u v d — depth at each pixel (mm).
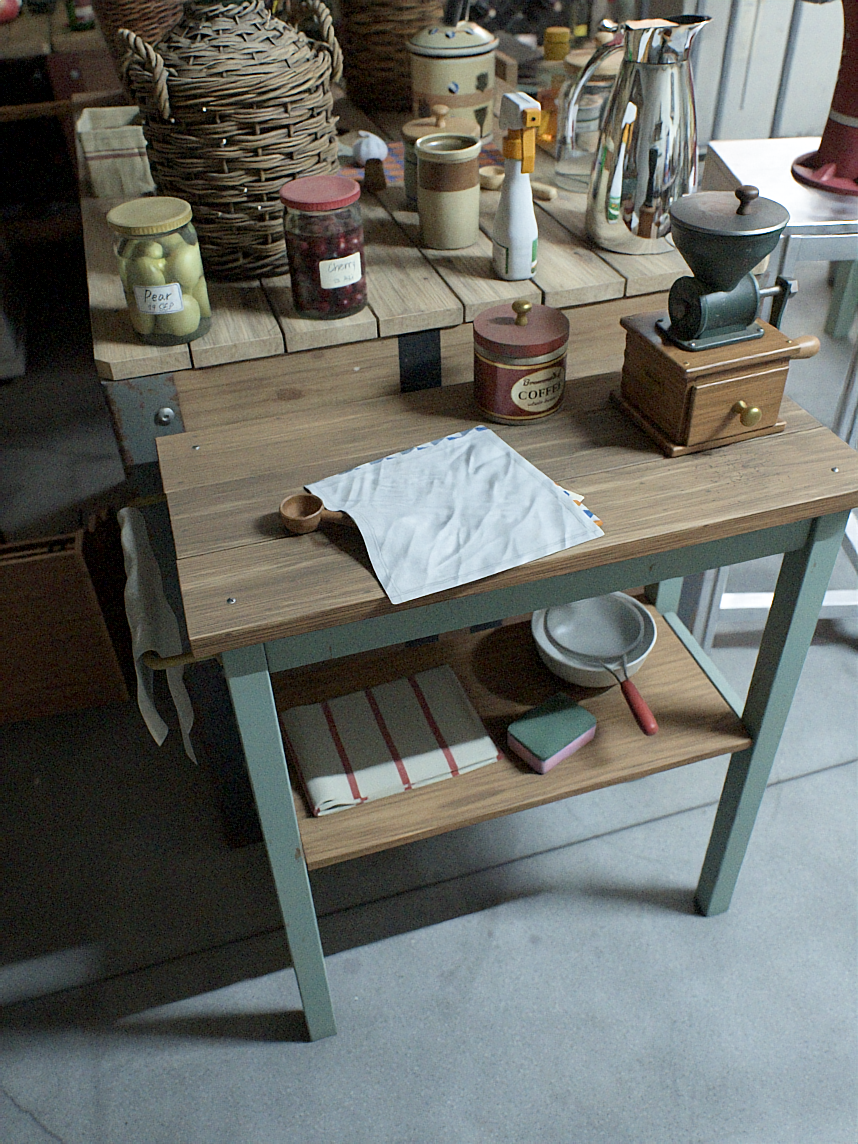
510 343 975
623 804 1591
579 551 866
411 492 941
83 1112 1249
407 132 1264
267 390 1078
